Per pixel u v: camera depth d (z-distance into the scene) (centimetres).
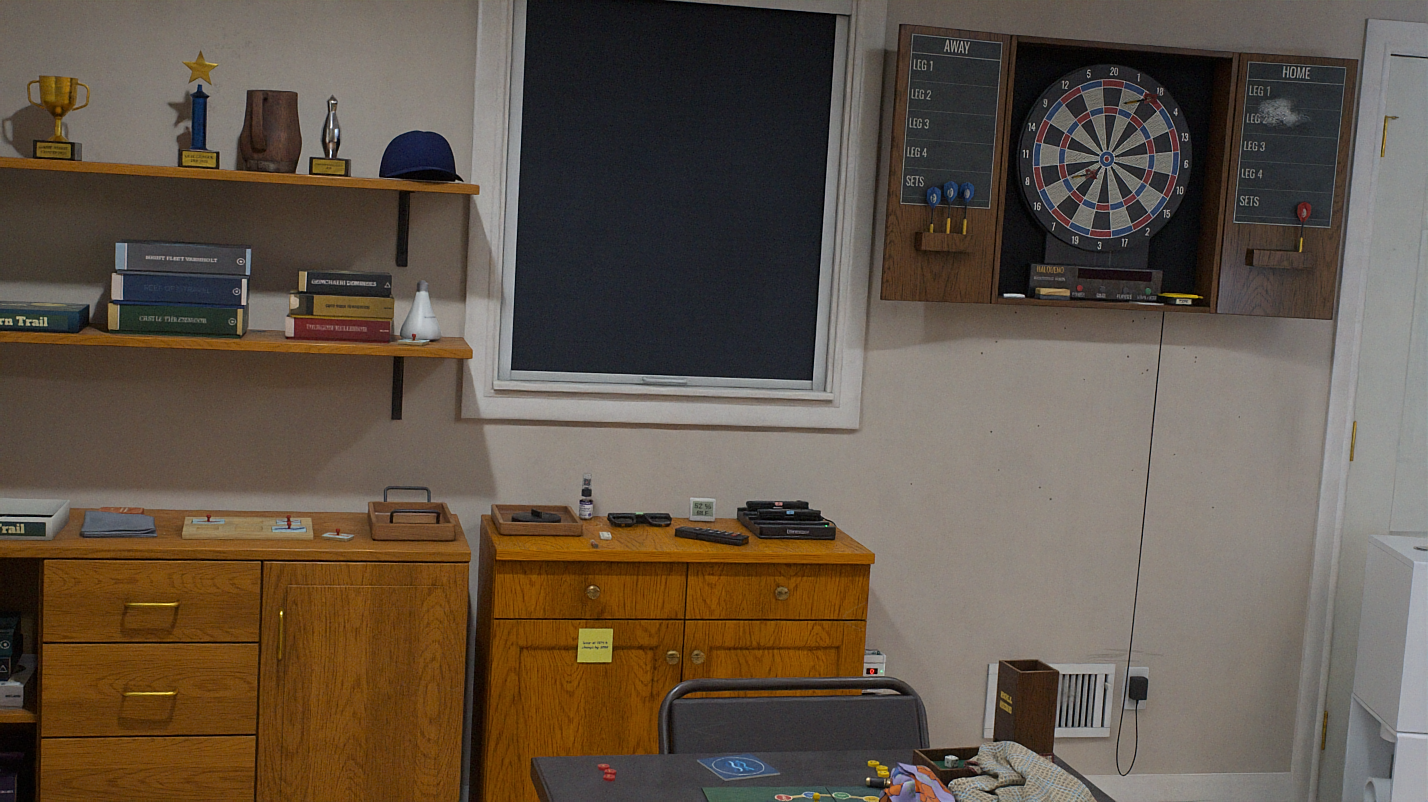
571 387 420.1
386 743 379.7
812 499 439.4
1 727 402.7
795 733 292.5
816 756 281.3
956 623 451.8
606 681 392.9
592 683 392.3
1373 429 470.6
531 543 389.9
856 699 297.1
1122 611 461.3
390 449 415.6
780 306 434.4
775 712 292.8
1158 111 441.6
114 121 393.5
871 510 443.1
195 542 371.5
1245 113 439.5
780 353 435.9
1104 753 465.4
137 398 402.0
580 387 420.6
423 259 411.7
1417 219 465.5
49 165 365.0
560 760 272.3
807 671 402.8
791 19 426.0
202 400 405.1
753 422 431.8
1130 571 460.4
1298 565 470.6
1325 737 477.6
